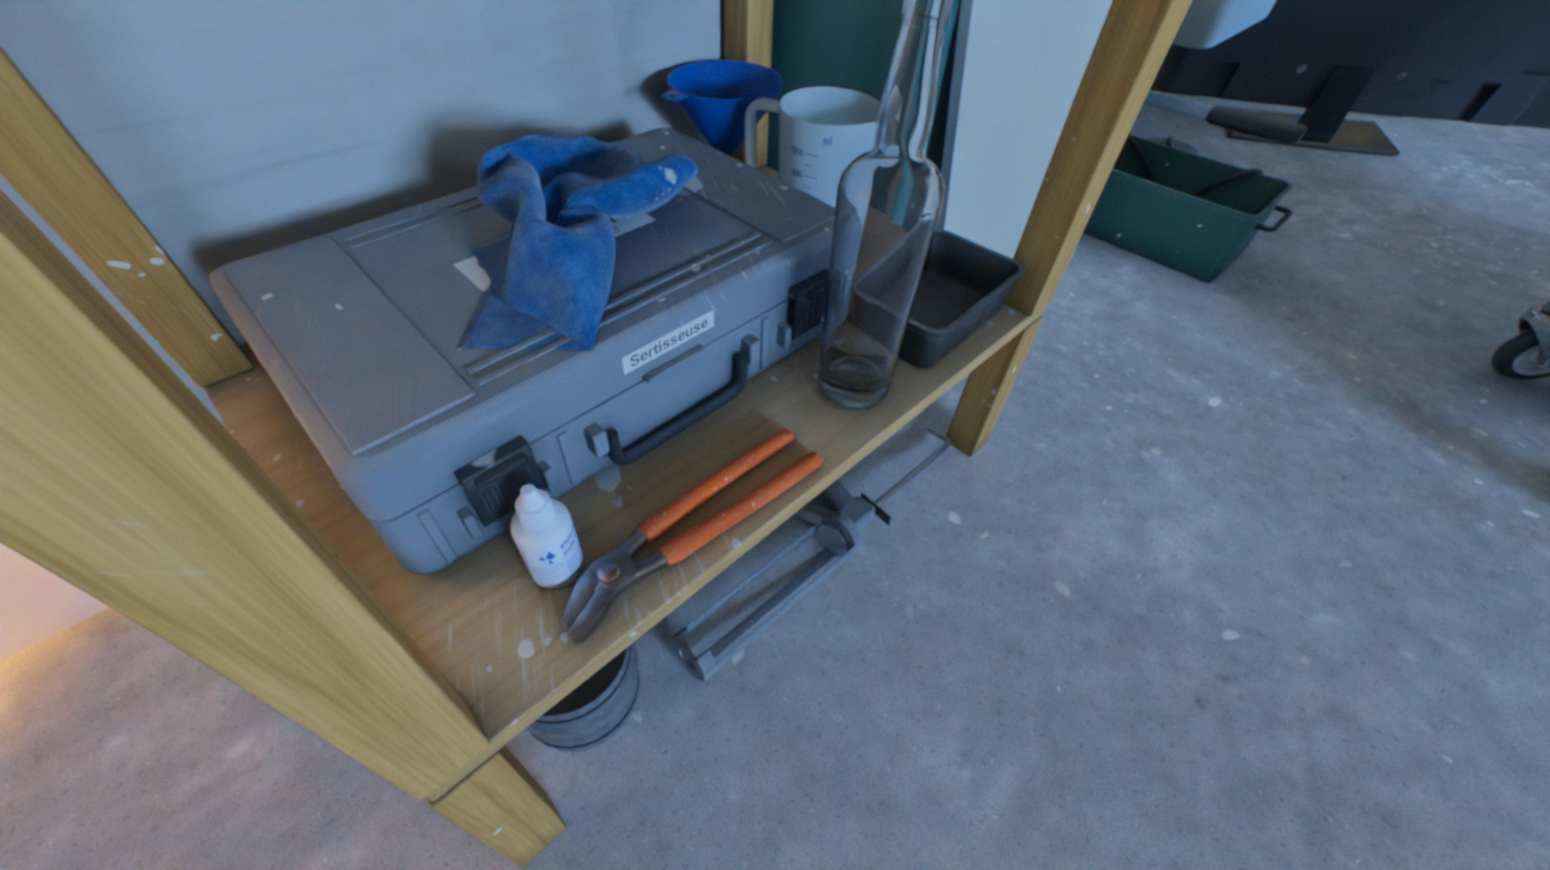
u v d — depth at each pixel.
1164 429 0.919
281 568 0.212
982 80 0.762
